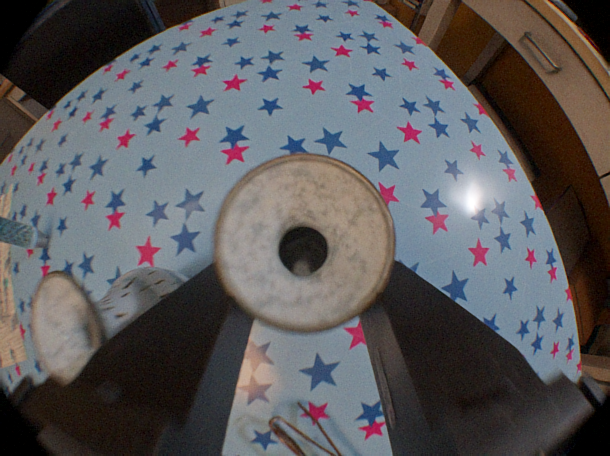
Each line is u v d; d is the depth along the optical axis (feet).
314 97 0.873
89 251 0.707
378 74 0.922
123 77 0.905
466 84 3.173
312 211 0.315
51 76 0.921
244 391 0.637
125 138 0.816
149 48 0.958
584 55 0.561
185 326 0.184
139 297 0.379
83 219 0.733
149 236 0.732
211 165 0.794
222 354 0.181
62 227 0.720
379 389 0.199
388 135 0.846
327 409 0.632
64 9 0.544
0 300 0.592
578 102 0.822
